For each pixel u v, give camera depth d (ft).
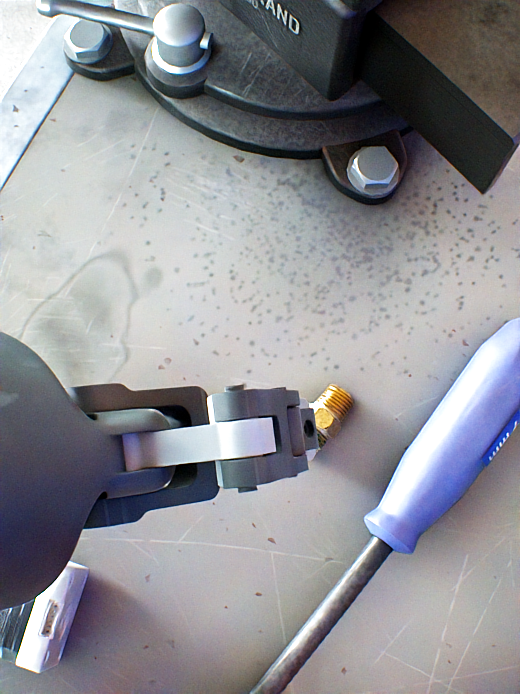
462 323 1.410
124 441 0.849
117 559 1.326
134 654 1.298
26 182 1.440
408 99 1.301
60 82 1.477
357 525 1.344
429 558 1.336
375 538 1.287
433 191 1.452
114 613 1.310
